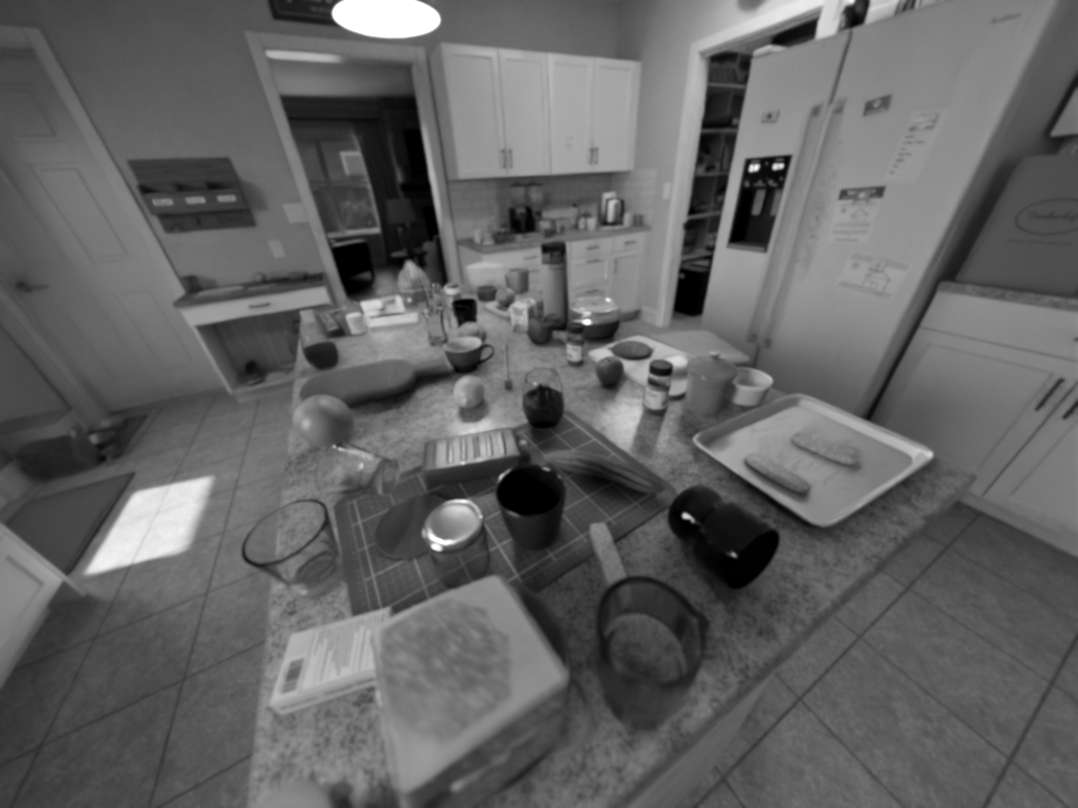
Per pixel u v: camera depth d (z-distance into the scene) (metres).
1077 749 0.923
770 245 1.701
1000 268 1.279
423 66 2.558
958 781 0.886
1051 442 1.278
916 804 0.858
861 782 0.893
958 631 1.166
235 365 2.805
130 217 2.222
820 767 0.919
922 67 1.194
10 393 2.086
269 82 2.242
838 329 1.614
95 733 1.054
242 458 2.135
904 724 0.980
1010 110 1.096
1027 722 0.972
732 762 0.935
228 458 2.143
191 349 2.737
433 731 0.216
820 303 1.647
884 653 1.124
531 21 2.757
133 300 2.474
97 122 2.011
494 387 0.846
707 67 2.622
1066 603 1.221
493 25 2.658
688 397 0.719
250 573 1.478
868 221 1.421
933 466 0.558
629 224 3.337
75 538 1.670
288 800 0.218
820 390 1.752
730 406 0.728
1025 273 1.238
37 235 2.159
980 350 1.363
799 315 1.739
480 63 2.465
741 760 0.938
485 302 1.460
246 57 2.165
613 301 1.080
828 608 0.388
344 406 0.674
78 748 1.026
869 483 0.531
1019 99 1.098
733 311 2.034
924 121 1.219
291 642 0.359
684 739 0.304
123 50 1.950
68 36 1.853
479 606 0.298
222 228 2.429
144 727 1.060
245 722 1.058
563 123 2.890
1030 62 1.029
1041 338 1.233
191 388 2.842
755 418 0.677
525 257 2.906
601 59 2.810
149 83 2.037
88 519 1.767
